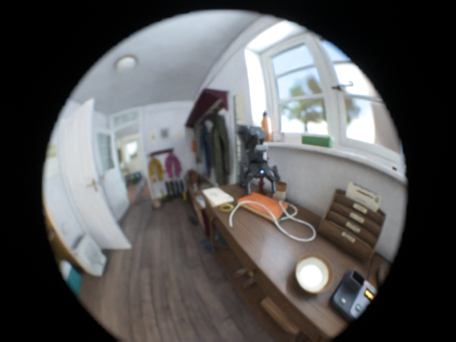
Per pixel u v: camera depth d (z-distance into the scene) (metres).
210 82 1.059
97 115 0.733
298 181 0.505
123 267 0.719
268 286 0.240
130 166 3.935
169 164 2.308
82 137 0.345
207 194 0.679
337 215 0.245
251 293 0.555
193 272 0.875
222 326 0.384
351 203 0.212
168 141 2.176
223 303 0.585
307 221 0.378
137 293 0.508
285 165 0.561
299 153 0.456
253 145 0.365
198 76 1.066
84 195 0.546
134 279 0.640
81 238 0.385
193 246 1.203
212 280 0.802
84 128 0.318
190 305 0.547
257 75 0.532
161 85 1.055
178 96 1.649
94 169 0.558
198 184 1.913
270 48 0.300
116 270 0.637
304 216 0.412
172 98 1.669
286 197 0.604
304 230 0.335
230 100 0.832
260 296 0.519
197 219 1.717
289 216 0.412
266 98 0.653
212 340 0.258
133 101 1.164
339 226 0.236
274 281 0.192
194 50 0.468
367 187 0.167
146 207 2.078
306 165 0.438
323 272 0.158
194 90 1.531
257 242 0.324
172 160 2.343
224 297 0.639
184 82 1.168
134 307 0.355
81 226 0.522
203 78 1.147
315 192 0.420
